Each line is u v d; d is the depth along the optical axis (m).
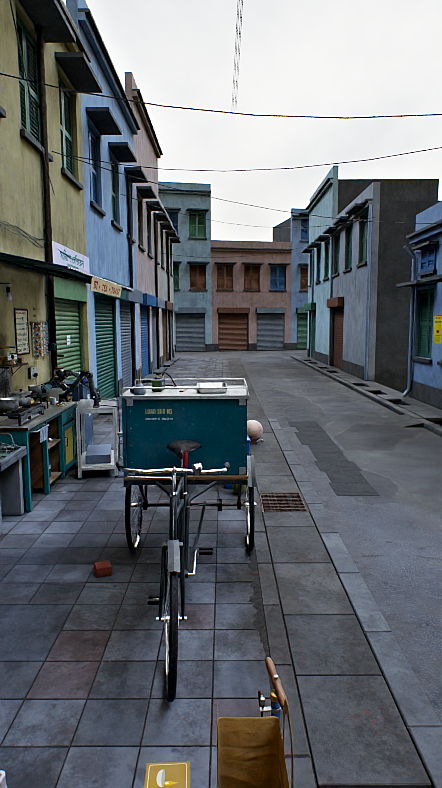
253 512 4.042
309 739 2.399
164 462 3.652
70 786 2.161
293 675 2.836
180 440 3.514
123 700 2.654
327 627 3.276
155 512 5.268
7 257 4.364
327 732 2.438
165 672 2.861
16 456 4.931
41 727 2.478
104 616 3.409
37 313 7.298
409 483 6.161
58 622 3.343
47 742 2.390
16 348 6.527
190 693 2.698
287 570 4.026
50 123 7.887
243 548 4.421
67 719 2.527
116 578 3.912
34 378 7.170
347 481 6.239
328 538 4.602
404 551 4.346
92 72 8.656
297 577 3.915
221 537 4.650
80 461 6.339
